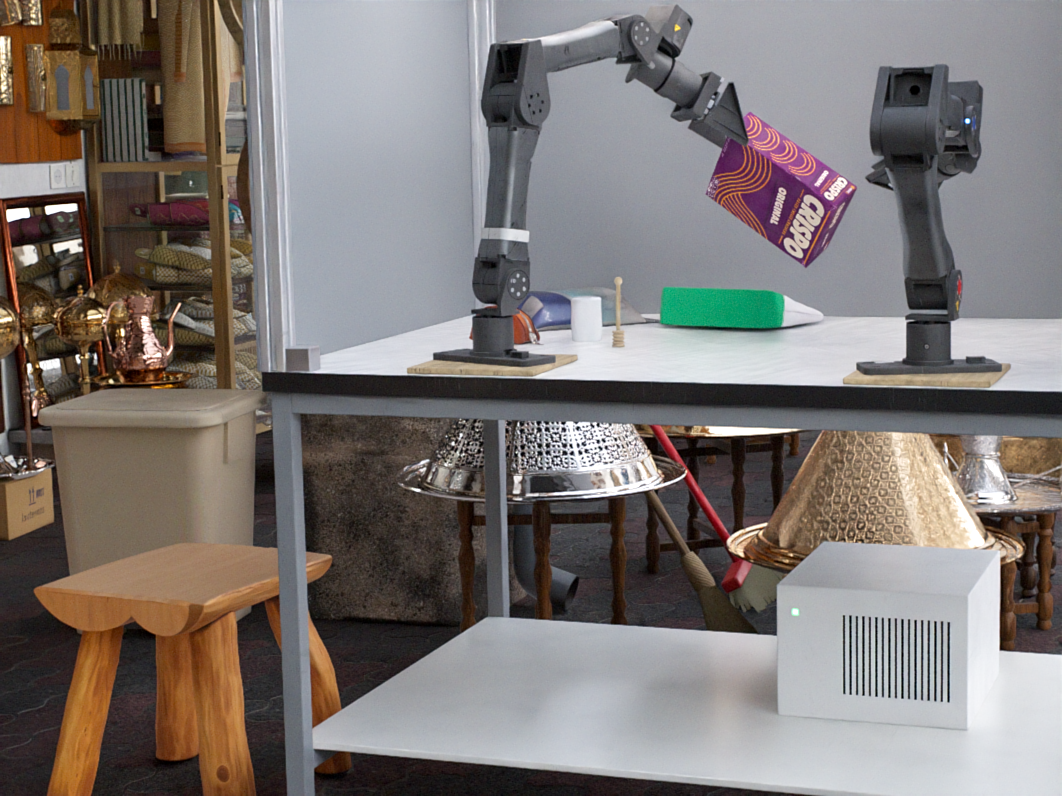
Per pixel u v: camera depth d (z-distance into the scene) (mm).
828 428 2845
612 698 3422
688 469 5534
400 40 3565
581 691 3466
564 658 3675
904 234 2807
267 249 3099
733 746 3153
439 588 4846
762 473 6783
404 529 4854
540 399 2975
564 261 3885
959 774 3001
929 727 3227
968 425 2779
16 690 4421
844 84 3661
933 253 2813
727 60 3727
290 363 3106
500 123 3074
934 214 2774
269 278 3106
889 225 3668
